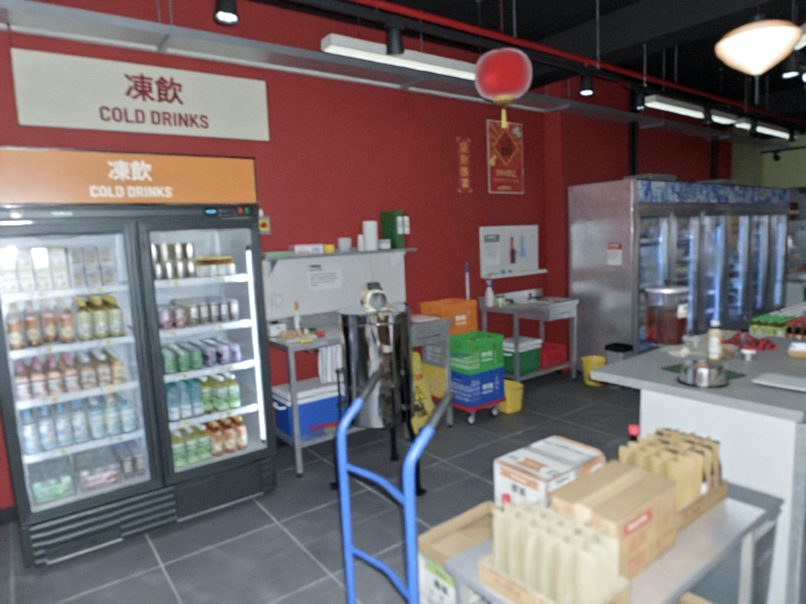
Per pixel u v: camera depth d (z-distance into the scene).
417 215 4.716
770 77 6.170
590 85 3.513
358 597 2.320
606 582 1.248
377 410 3.168
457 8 3.974
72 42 3.081
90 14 2.713
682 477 1.631
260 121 3.789
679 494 1.643
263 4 3.750
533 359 5.187
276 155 3.893
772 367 2.470
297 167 3.999
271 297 3.927
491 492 3.219
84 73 3.120
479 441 4.020
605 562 1.242
